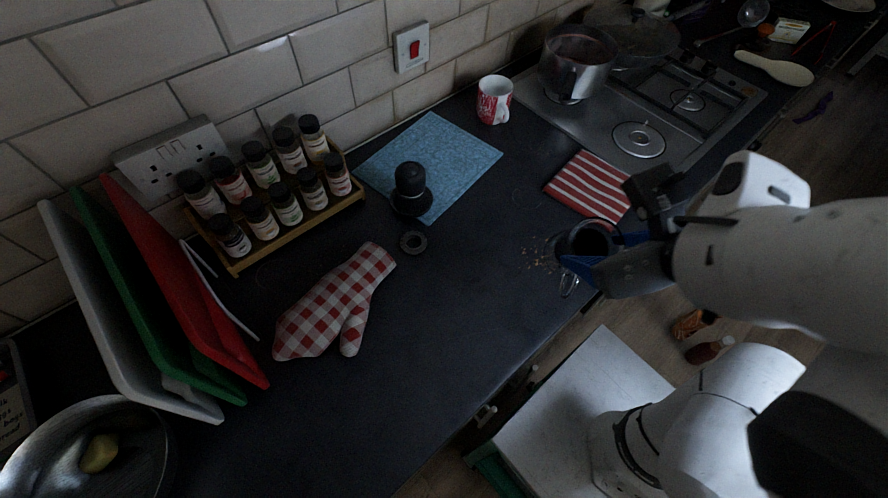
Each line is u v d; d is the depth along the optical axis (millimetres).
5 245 566
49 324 671
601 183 878
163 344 440
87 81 505
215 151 656
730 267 263
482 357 665
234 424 597
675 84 1094
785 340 1658
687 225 313
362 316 658
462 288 734
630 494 717
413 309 708
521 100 1029
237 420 600
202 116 626
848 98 2586
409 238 788
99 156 572
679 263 307
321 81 744
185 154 625
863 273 190
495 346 676
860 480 194
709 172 919
